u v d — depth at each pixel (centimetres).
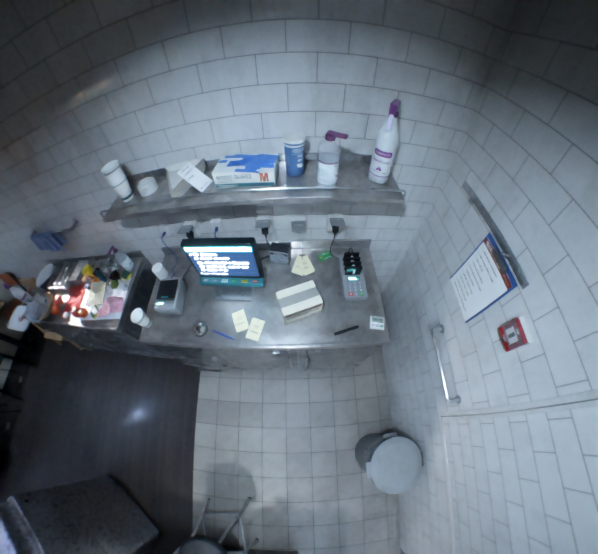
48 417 133.4
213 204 74.7
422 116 69.2
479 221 72.5
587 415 25.7
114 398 157.2
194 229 112.7
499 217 61.5
